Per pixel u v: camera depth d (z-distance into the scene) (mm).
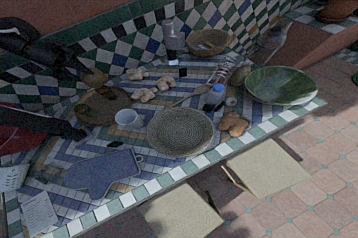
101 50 518
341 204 863
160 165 425
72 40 442
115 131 500
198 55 581
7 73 442
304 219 855
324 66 1326
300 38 857
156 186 399
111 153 443
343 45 1179
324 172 949
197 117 447
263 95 459
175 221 597
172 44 501
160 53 672
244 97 489
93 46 490
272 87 468
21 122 303
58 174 453
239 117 457
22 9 335
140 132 485
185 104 510
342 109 1122
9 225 406
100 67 584
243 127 406
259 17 772
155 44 608
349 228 811
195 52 561
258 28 866
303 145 1042
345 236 798
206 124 425
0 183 406
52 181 443
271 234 847
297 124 1117
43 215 404
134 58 625
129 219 984
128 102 548
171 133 454
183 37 479
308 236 819
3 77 447
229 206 937
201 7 549
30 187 449
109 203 396
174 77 579
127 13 445
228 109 477
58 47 370
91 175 418
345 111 1111
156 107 524
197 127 453
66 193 425
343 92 1184
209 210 598
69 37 431
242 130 404
